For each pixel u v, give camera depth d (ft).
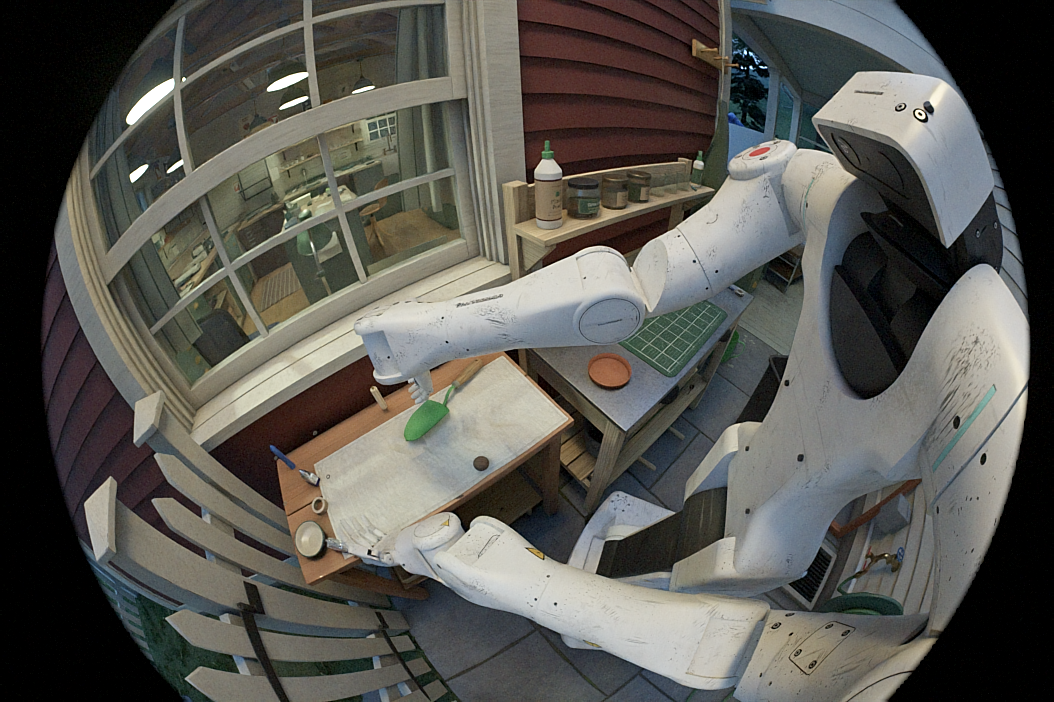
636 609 0.693
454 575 0.933
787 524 0.631
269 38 0.669
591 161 2.788
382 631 2.163
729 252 0.910
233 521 1.275
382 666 1.660
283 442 2.159
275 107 7.788
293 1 3.616
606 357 2.856
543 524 4.021
